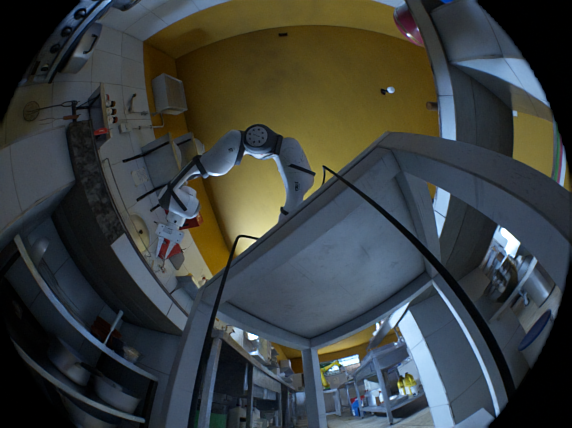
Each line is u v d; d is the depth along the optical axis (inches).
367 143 74.07
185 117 66.13
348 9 27.78
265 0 24.65
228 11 27.63
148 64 32.92
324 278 11.84
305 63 55.84
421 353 14.50
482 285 15.13
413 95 57.93
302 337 16.64
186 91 59.56
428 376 10.66
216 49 49.88
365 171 6.89
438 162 3.70
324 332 16.60
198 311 10.24
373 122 68.60
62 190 6.92
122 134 30.10
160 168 42.43
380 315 13.35
